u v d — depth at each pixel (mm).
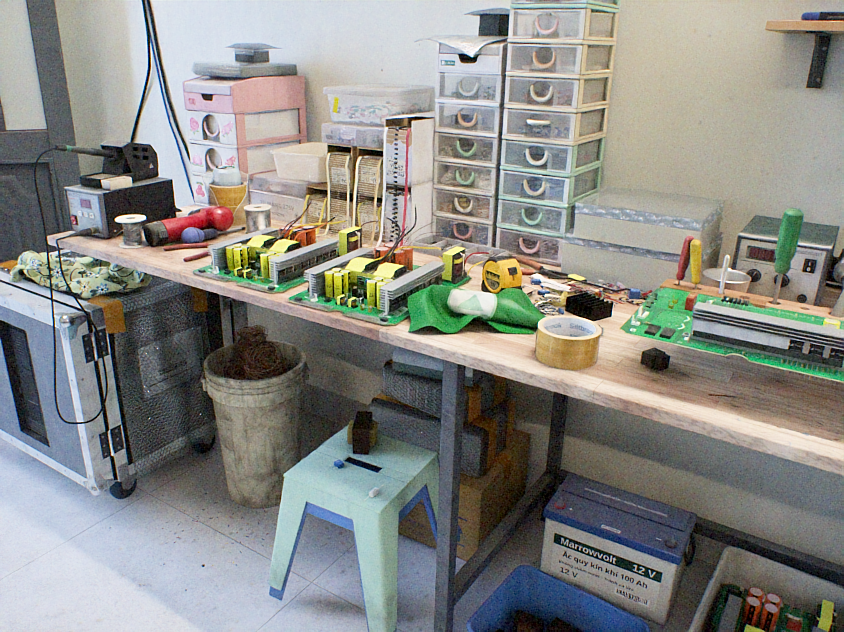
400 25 1735
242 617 1518
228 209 1607
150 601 1555
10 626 1477
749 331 877
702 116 1417
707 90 1398
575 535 1562
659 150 1484
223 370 1816
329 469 1467
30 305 1654
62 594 1567
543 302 1230
